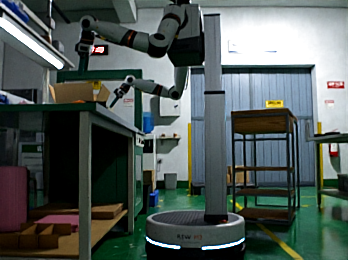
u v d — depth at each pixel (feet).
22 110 4.379
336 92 20.552
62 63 7.972
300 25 20.940
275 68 21.720
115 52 21.169
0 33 6.159
